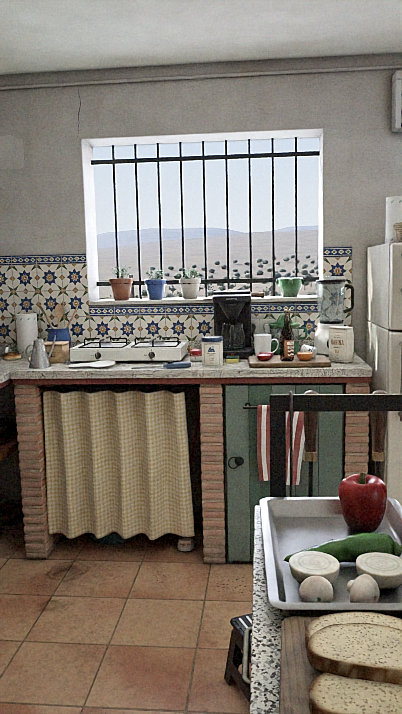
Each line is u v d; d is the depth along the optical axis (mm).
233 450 2730
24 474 2841
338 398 1130
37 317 3339
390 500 1099
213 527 2795
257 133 3145
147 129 3151
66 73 3148
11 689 1987
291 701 606
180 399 2751
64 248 3279
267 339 2944
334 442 2683
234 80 3077
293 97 3062
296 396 1136
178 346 2955
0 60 2965
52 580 2701
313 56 3019
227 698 1925
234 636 1961
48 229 3272
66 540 3108
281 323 3048
